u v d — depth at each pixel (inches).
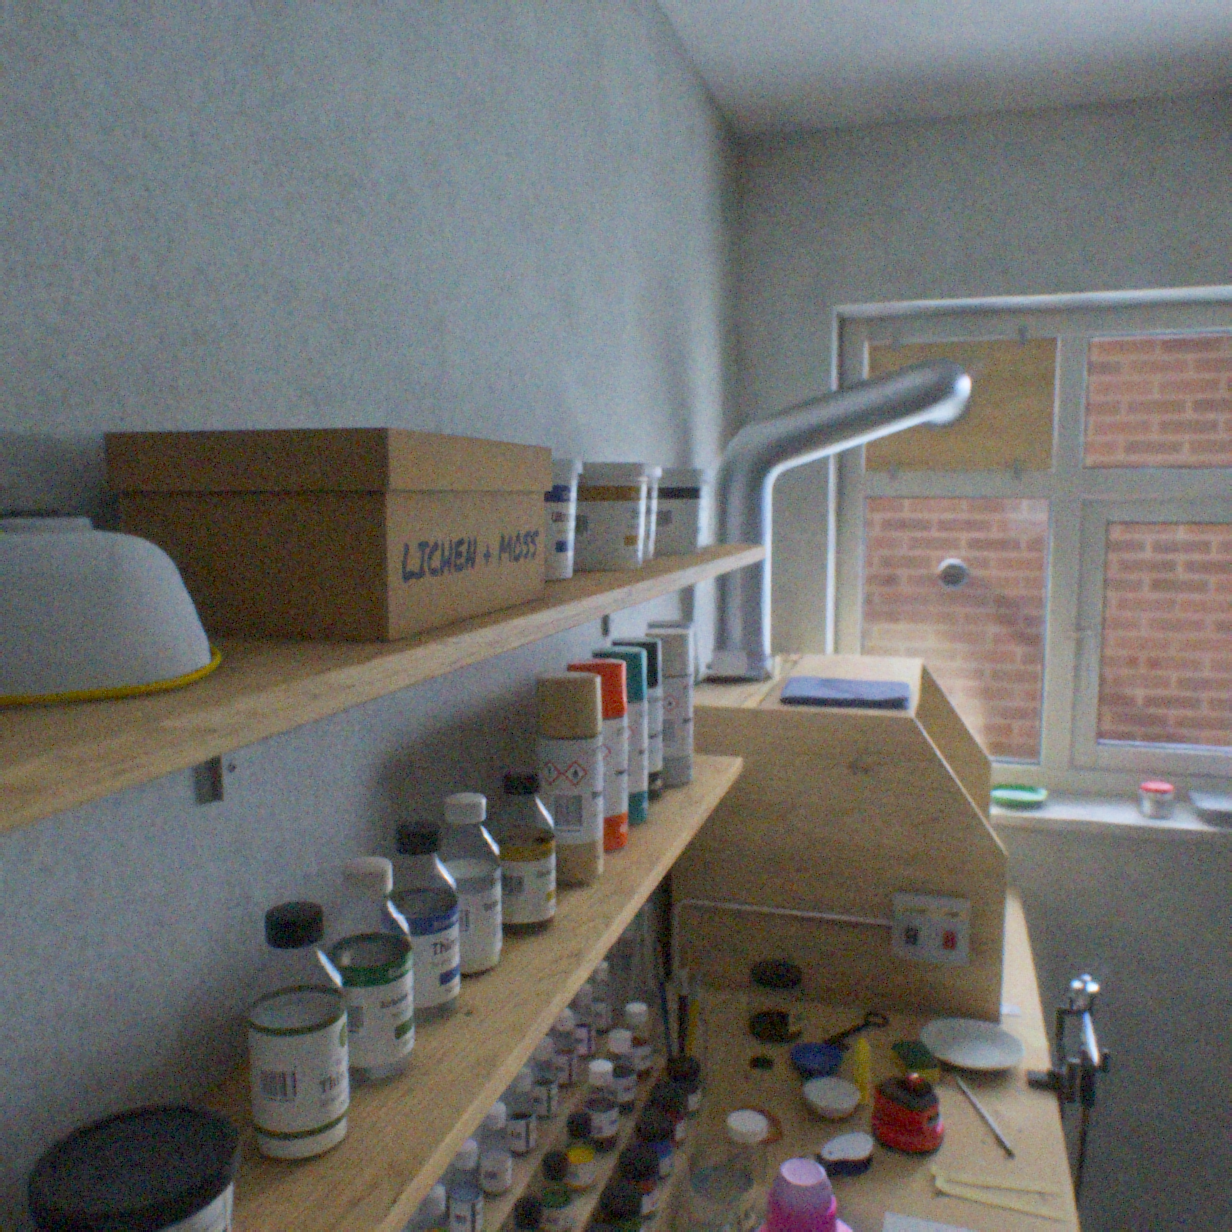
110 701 15.13
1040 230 83.76
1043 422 91.44
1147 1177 88.81
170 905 25.88
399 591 21.40
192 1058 26.82
